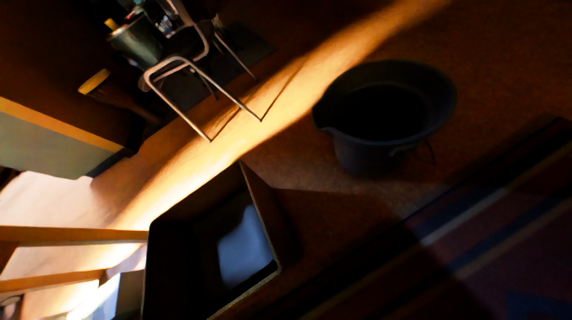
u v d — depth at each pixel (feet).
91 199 4.056
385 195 1.774
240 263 1.502
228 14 9.324
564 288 1.077
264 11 7.016
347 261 1.586
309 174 2.232
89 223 3.544
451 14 2.842
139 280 1.612
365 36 3.412
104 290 1.484
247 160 2.786
